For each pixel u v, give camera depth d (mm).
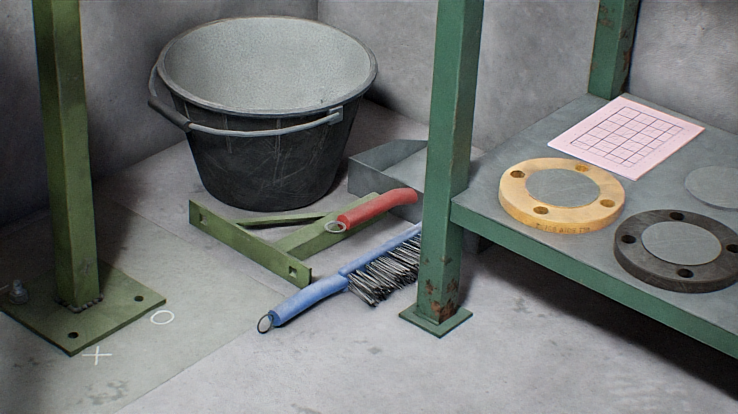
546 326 1914
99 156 2166
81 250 1856
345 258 2033
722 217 1781
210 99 2221
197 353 1841
